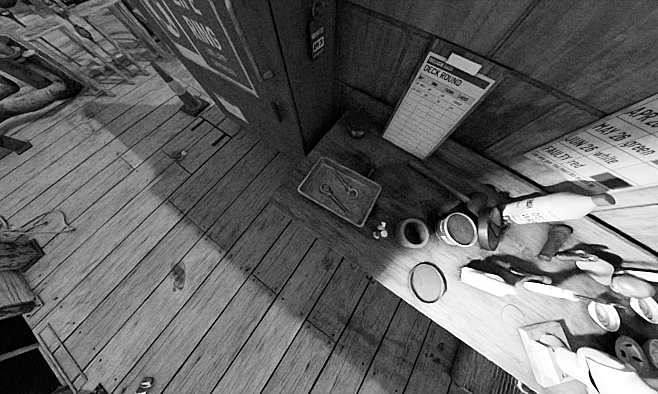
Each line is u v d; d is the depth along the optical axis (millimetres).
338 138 607
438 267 462
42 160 1443
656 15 198
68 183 1374
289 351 1039
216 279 1167
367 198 524
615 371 275
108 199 1337
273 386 972
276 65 345
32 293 1062
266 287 1165
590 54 256
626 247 427
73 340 993
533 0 249
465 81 381
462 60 353
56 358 955
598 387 296
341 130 621
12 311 945
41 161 1439
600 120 305
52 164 1431
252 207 1368
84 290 1095
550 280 437
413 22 362
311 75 437
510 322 418
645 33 212
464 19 313
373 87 565
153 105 1727
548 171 443
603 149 335
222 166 1492
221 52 421
